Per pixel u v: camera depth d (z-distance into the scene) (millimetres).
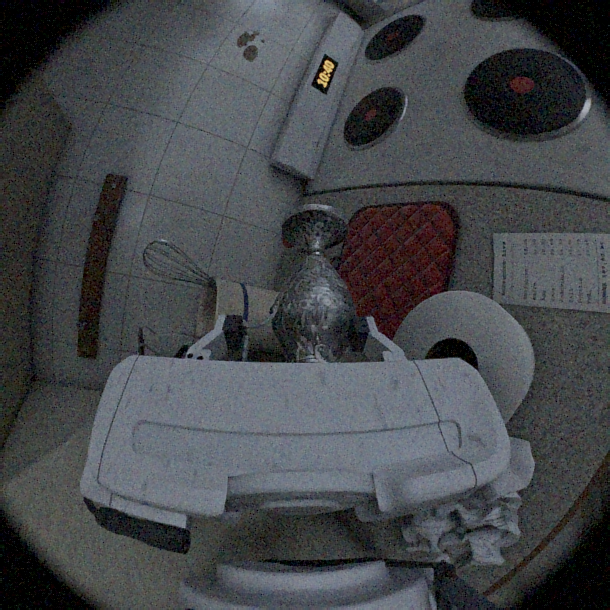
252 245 521
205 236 463
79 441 272
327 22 409
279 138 455
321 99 446
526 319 185
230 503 85
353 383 115
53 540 109
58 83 193
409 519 218
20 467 158
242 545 232
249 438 94
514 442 164
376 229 341
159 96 321
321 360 169
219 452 88
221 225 474
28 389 284
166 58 291
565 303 153
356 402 107
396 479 75
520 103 168
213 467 81
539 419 156
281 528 277
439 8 238
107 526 60
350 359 362
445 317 166
